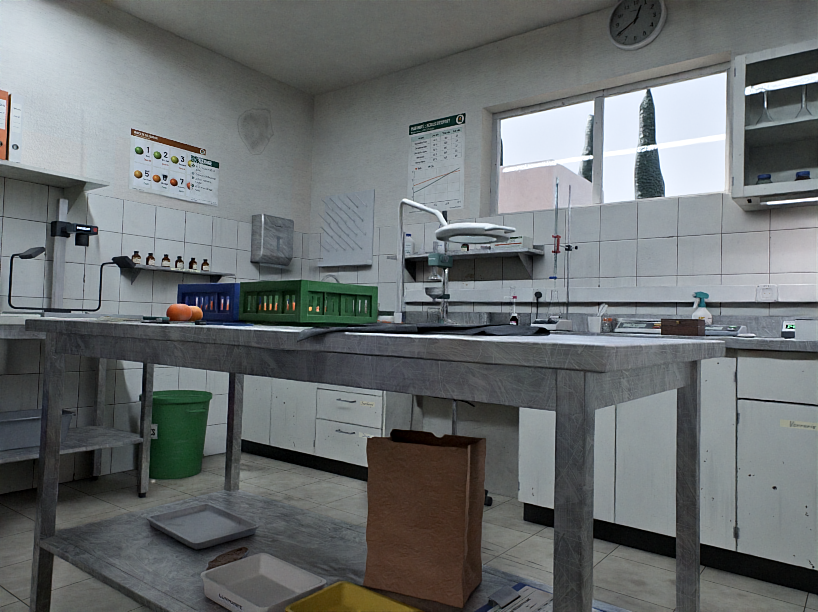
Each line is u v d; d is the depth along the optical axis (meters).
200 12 3.518
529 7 3.353
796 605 2.058
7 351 3.069
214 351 1.272
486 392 0.868
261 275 4.335
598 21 3.362
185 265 3.854
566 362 0.744
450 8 3.385
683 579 1.270
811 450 2.122
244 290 1.811
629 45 3.204
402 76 4.208
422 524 1.396
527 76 3.614
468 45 3.821
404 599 1.388
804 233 2.731
